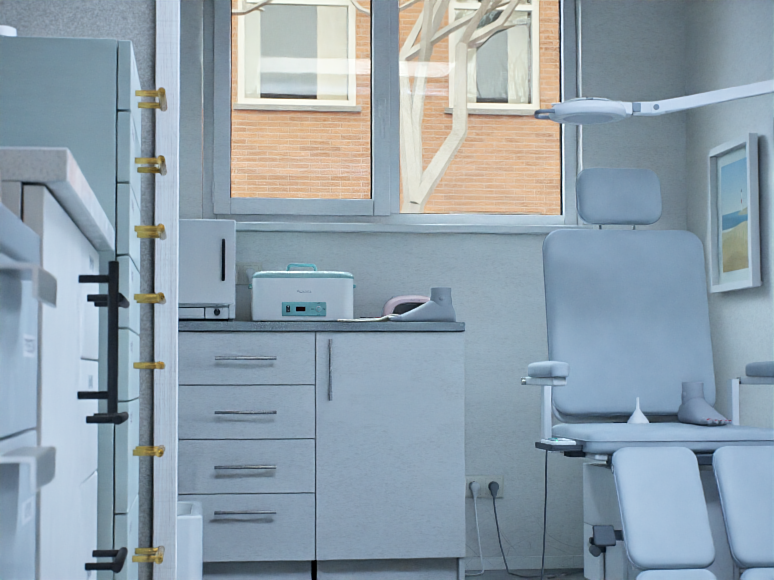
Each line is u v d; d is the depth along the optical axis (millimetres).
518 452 5431
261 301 4966
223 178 5393
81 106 2002
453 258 5440
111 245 1922
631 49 5568
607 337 4505
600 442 3969
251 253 5348
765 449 3893
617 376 4480
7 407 1044
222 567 4878
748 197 4825
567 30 5609
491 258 5458
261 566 4894
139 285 2339
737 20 5048
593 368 4476
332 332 4906
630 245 4599
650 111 3902
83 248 1710
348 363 4907
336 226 5332
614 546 4122
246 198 5400
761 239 4825
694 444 3995
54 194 1360
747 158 4833
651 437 3983
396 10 5530
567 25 5610
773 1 4733
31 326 1193
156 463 2474
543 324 5469
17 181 1270
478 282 5447
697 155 5446
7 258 1040
